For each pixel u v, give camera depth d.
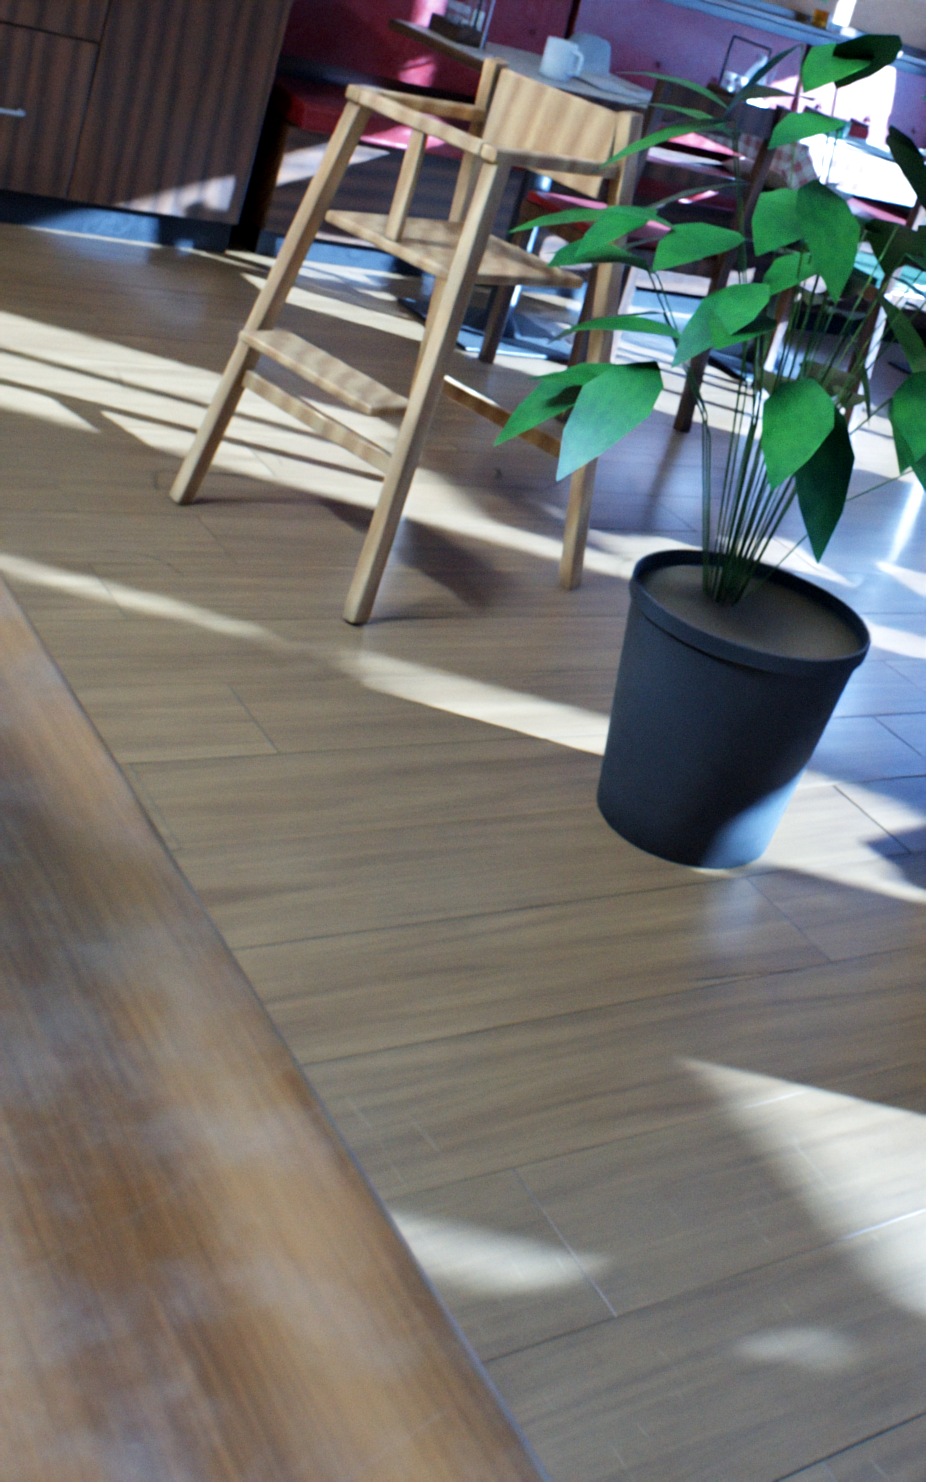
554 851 2.230
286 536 2.942
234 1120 0.321
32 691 0.444
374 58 5.052
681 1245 1.624
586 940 2.058
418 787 2.279
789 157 4.762
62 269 4.041
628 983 2.001
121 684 2.298
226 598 2.643
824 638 2.359
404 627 2.739
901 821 2.620
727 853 2.304
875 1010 2.105
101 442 3.091
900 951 2.255
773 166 4.809
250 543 2.868
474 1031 1.832
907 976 2.202
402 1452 0.265
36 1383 0.258
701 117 2.320
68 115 4.228
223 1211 0.300
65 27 4.151
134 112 4.323
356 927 1.943
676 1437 1.413
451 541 3.152
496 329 4.371
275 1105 0.328
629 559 3.347
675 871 2.275
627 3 5.543
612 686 2.766
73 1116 0.310
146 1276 0.282
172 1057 0.332
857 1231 1.717
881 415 5.199
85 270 4.091
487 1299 1.490
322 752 2.289
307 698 2.418
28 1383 0.257
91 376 3.404
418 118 2.732
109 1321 0.272
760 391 2.195
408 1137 1.650
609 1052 1.868
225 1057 0.337
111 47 4.233
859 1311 1.612
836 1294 1.624
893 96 6.370
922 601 3.647
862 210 6.155
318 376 2.717
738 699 2.210
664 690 2.238
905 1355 1.577
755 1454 1.421
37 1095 0.312
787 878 2.348
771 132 4.156
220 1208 0.300
